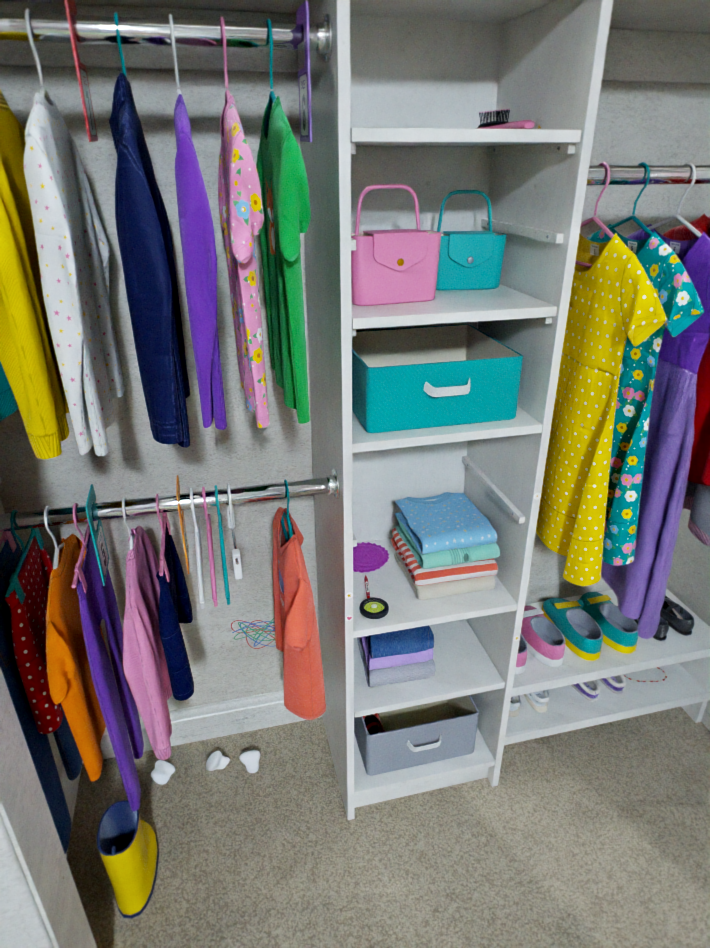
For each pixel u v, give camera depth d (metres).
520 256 1.239
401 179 1.287
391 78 1.203
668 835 1.575
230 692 1.804
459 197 1.331
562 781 1.713
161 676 1.213
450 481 1.642
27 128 0.759
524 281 1.235
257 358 0.934
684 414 1.201
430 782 1.675
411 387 1.161
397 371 1.140
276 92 1.185
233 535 1.207
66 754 1.430
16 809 0.870
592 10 0.947
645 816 1.621
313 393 1.399
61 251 0.798
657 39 1.287
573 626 1.715
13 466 1.373
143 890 1.409
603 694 1.822
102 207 1.199
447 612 1.398
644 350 1.144
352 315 1.066
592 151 1.375
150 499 1.157
